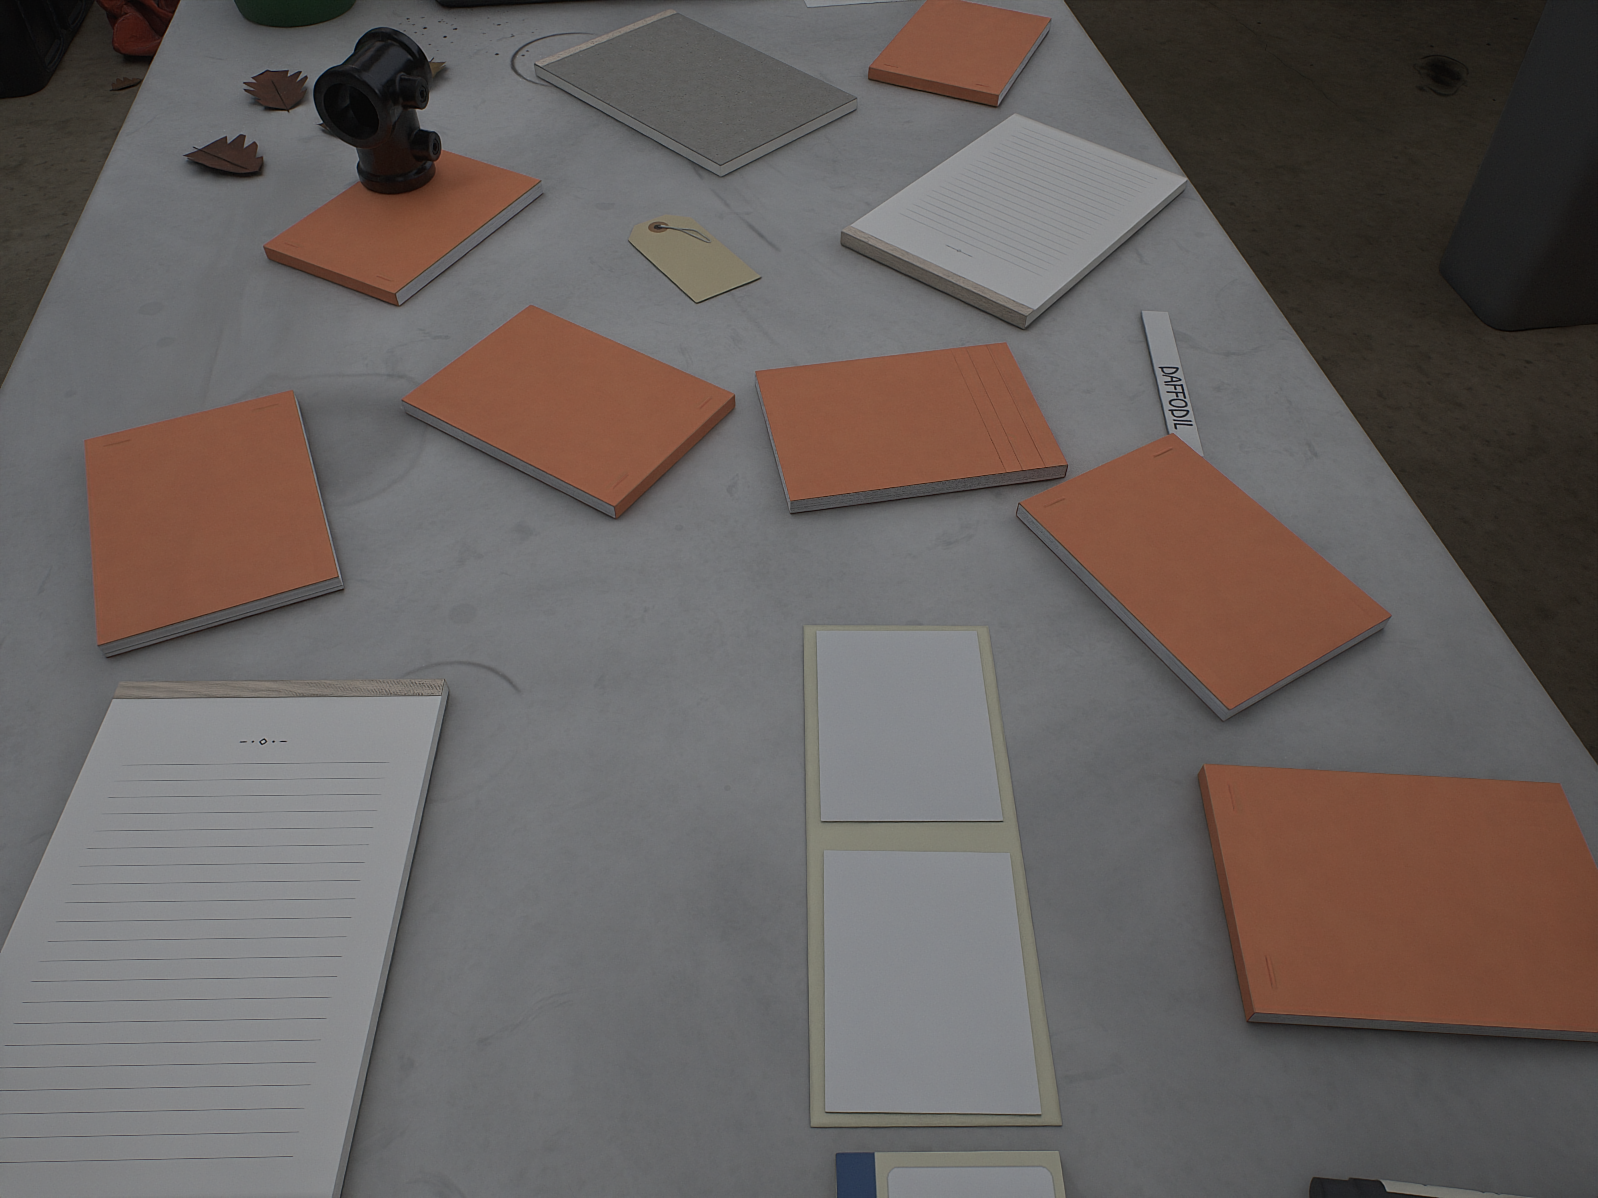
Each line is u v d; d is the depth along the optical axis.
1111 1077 0.406
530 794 0.476
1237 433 0.630
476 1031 0.413
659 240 0.740
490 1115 0.394
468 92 0.866
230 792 0.463
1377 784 0.474
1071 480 0.589
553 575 0.554
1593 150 1.667
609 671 0.518
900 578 0.557
